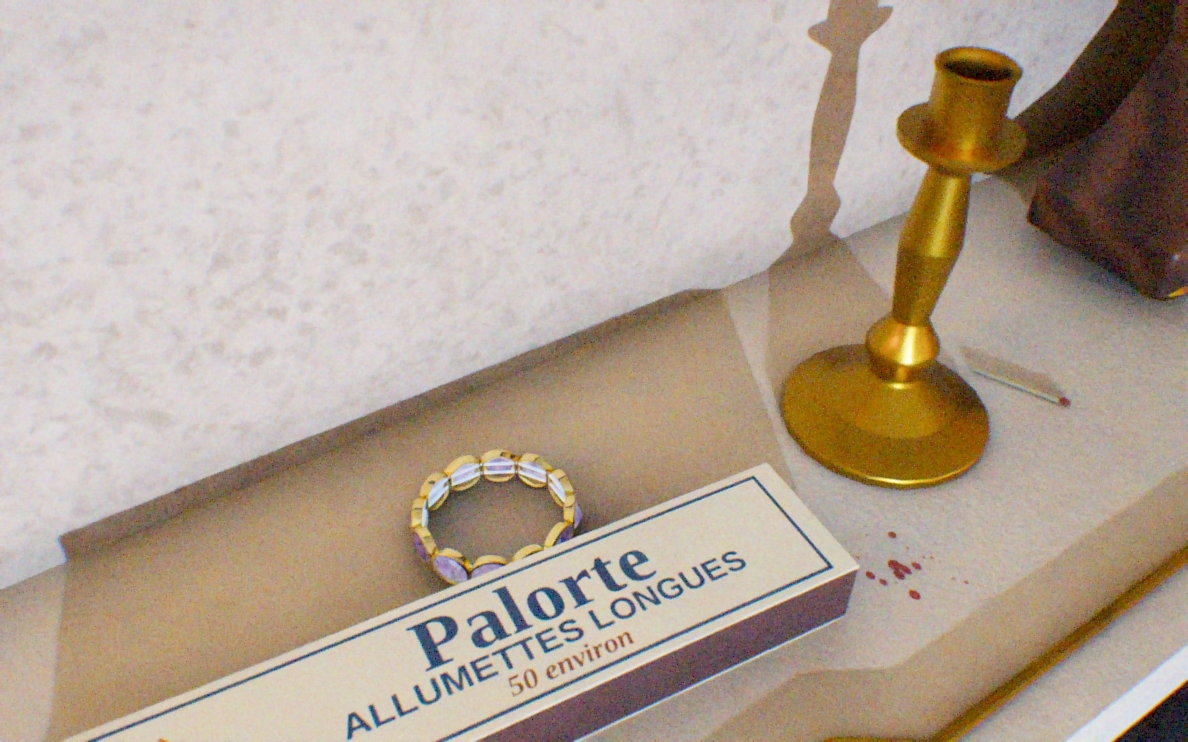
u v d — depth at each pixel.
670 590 0.398
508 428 0.505
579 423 0.508
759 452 0.496
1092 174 0.586
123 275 0.385
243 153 0.384
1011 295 0.586
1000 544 0.458
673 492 0.477
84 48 0.333
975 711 0.393
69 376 0.396
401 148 0.419
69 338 0.387
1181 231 0.550
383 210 0.431
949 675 0.410
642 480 0.482
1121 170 0.582
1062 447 0.501
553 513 0.467
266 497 0.472
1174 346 0.556
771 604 0.394
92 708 0.395
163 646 0.415
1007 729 0.394
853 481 0.483
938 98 0.399
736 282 0.592
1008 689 0.400
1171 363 0.546
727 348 0.550
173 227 0.385
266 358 0.441
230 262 0.406
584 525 0.462
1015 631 0.425
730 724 0.394
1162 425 0.513
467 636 0.382
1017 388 0.530
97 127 0.349
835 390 0.502
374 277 0.448
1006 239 0.625
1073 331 0.564
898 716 0.397
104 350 0.398
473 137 0.435
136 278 0.388
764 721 0.395
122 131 0.355
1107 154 0.590
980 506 0.473
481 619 0.387
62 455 0.413
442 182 0.440
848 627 0.426
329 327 0.450
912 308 0.460
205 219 0.390
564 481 0.458
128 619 0.424
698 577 0.402
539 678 0.370
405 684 0.367
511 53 0.423
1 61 0.321
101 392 0.407
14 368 0.381
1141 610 0.433
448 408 0.515
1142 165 0.579
